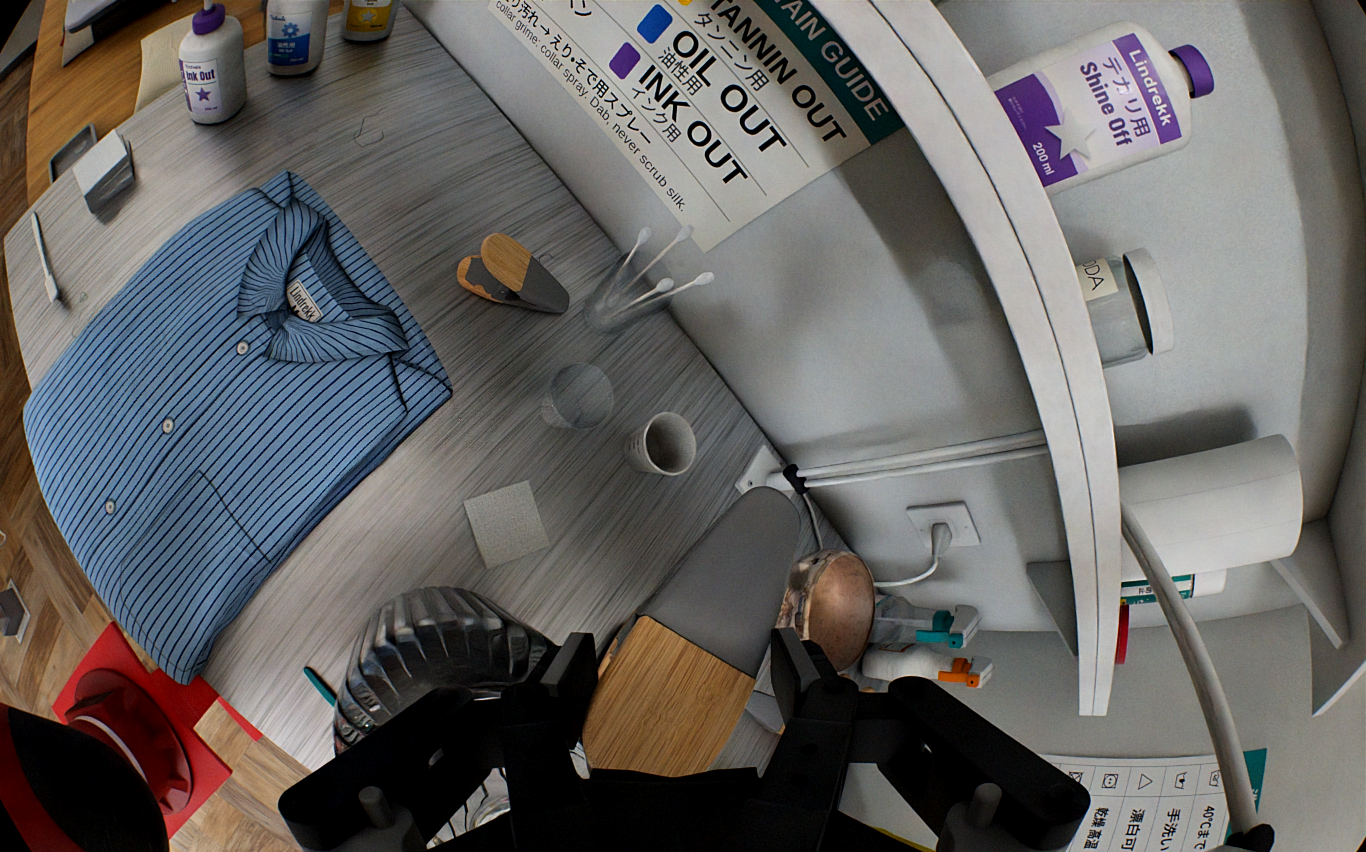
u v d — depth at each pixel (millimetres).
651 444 467
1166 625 368
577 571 395
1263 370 159
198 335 195
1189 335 206
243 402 219
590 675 125
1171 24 81
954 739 63
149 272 156
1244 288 148
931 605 662
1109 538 200
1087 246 232
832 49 241
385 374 308
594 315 455
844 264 372
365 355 292
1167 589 142
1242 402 188
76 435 102
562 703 98
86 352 110
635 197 437
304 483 245
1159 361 238
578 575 395
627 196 441
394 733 65
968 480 452
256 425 226
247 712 181
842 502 606
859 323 405
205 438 196
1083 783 309
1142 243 199
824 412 511
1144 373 253
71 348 96
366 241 315
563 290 422
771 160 335
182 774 162
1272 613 209
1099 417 165
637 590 429
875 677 613
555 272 434
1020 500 424
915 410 435
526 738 67
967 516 477
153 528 152
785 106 293
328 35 272
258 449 228
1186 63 67
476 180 390
